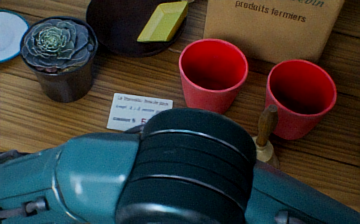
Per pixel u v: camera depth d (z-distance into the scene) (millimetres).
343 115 862
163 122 353
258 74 900
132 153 355
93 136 380
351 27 975
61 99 834
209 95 764
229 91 760
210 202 317
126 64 895
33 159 414
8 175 426
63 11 956
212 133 341
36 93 852
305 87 829
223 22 865
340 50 941
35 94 850
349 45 949
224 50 820
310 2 779
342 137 837
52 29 779
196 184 323
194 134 341
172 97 862
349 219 380
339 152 822
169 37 860
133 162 351
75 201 362
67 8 961
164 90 869
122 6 949
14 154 459
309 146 825
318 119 758
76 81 799
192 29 949
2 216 418
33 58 758
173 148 335
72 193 361
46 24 790
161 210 312
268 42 874
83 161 363
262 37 868
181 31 880
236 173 338
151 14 955
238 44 899
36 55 766
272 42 872
